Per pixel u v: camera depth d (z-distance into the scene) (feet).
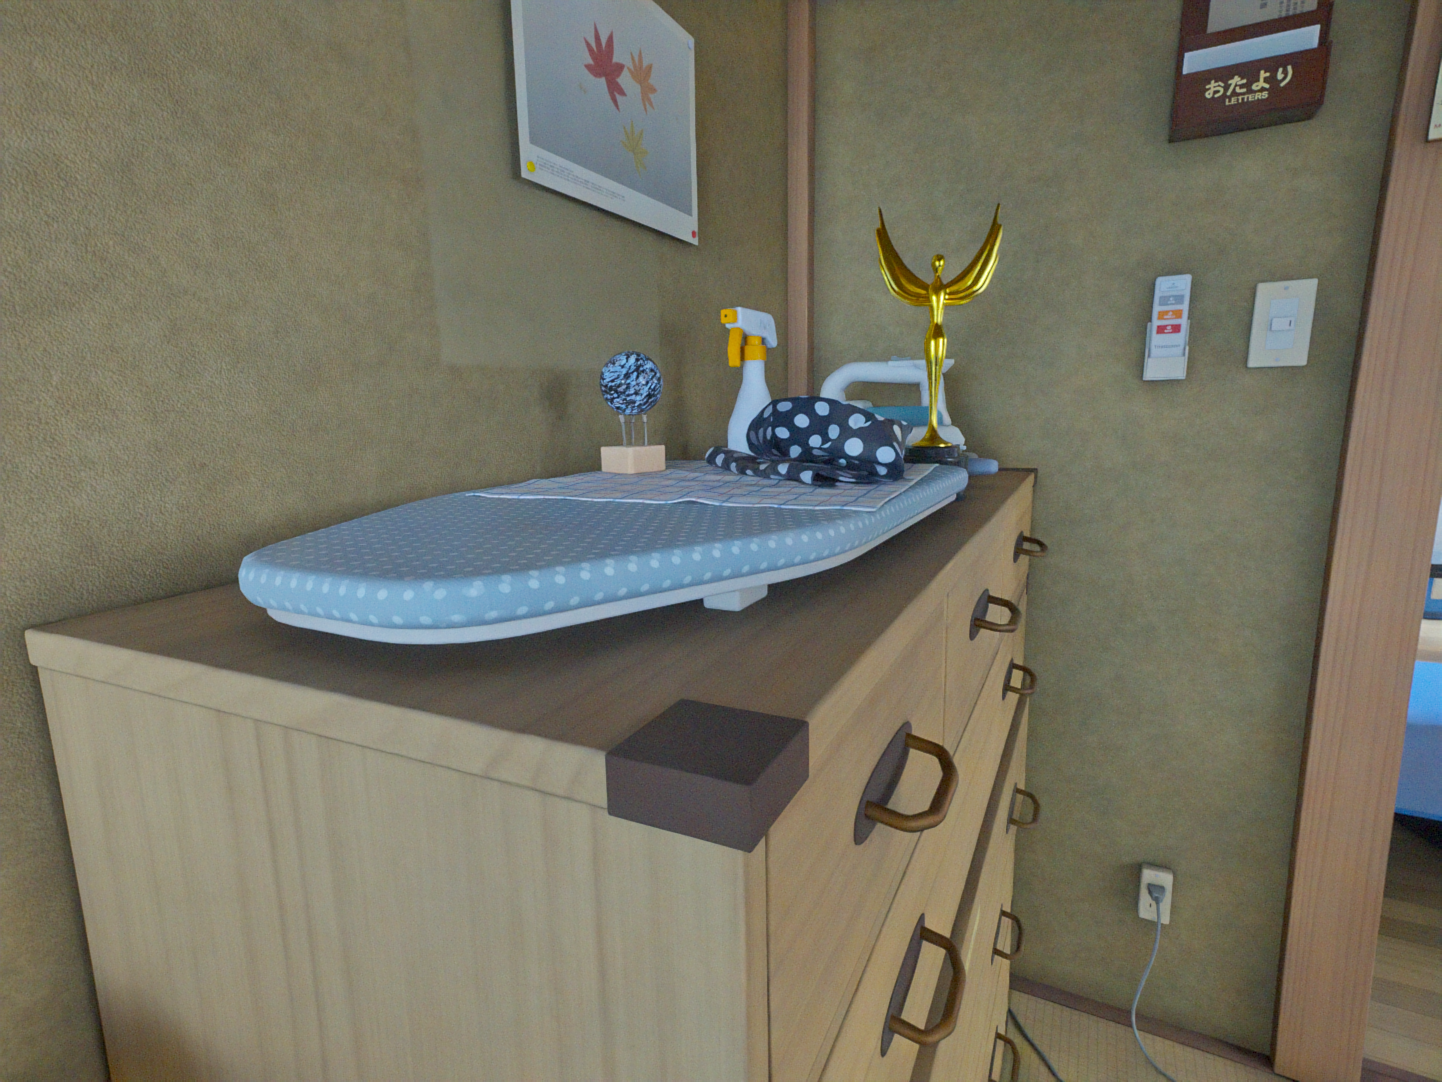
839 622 1.328
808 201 4.536
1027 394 4.287
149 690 1.261
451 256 2.301
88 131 1.502
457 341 2.341
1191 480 4.017
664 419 3.461
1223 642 4.085
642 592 1.225
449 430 2.335
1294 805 4.081
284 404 1.869
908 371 3.646
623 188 2.968
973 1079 2.966
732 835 0.793
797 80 4.425
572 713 0.968
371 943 1.130
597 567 1.172
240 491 1.789
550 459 2.766
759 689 1.033
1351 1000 4.027
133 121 1.566
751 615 1.382
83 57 1.491
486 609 1.080
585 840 0.904
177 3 1.626
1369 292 3.513
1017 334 4.256
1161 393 4.007
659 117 3.167
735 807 0.785
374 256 2.067
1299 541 3.863
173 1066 1.471
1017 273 4.204
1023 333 4.242
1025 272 4.186
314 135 1.901
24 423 1.440
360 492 2.071
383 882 1.092
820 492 1.907
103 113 1.522
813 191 4.597
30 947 1.508
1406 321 3.456
